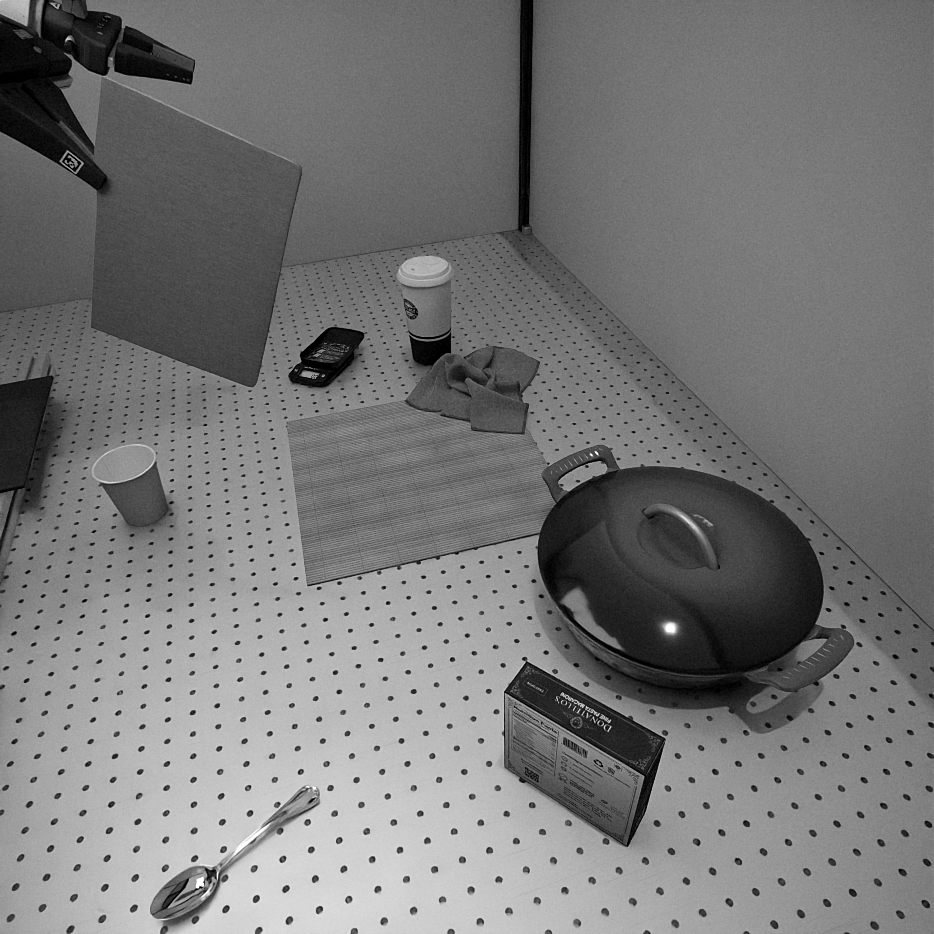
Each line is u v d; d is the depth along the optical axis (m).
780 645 0.687
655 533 0.783
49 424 1.143
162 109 0.500
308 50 1.337
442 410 1.117
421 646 0.786
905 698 0.715
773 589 0.720
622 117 1.160
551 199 1.511
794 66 0.787
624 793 0.566
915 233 0.687
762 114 0.851
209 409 1.158
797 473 0.936
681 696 0.726
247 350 0.616
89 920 0.589
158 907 0.582
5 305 1.452
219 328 0.604
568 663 0.762
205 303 0.590
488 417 1.096
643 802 0.587
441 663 0.768
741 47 0.860
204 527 0.945
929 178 0.660
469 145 1.535
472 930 0.573
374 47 1.366
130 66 0.803
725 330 1.019
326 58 1.354
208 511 0.969
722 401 1.066
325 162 1.468
